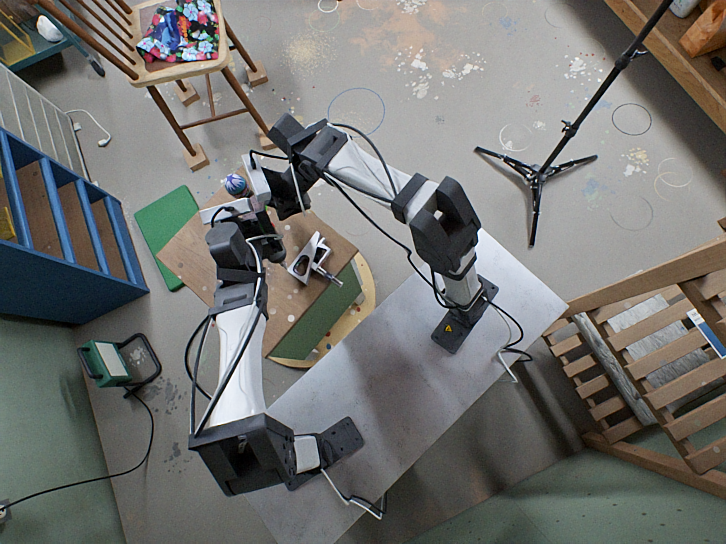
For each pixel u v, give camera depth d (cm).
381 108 181.2
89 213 151.9
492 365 88.2
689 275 62.2
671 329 122.0
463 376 88.2
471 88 179.5
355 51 191.1
